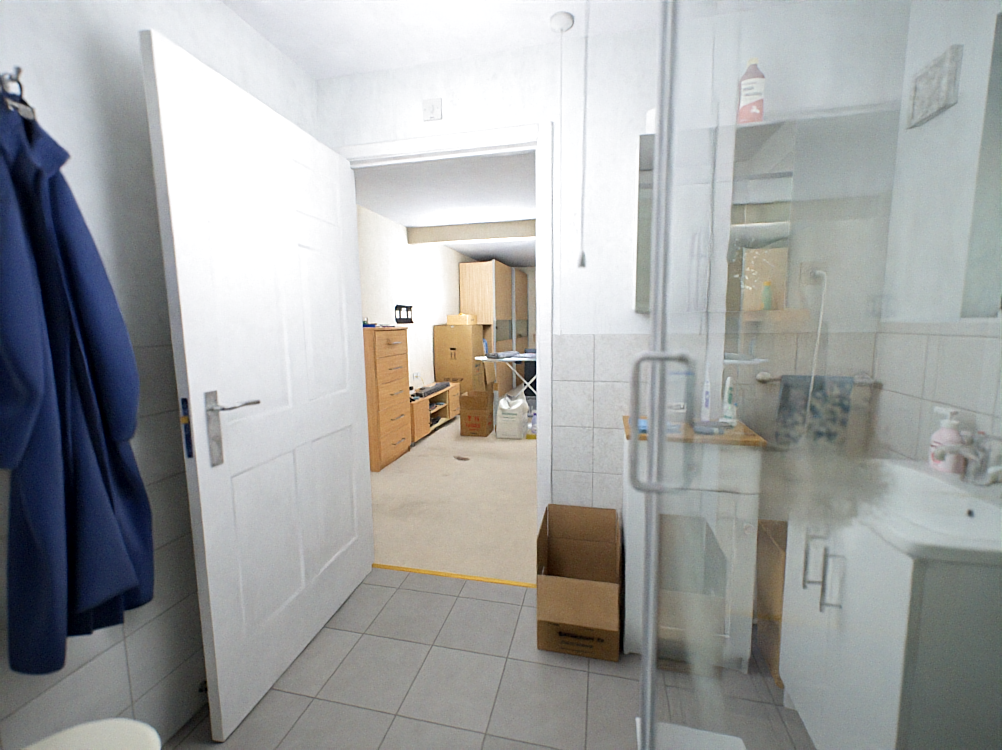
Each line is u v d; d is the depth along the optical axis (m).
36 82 0.987
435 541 2.443
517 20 1.553
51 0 1.013
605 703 1.402
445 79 1.788
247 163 1.350
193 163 1.164
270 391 1.456
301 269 1.614
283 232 1.507
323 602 1.761
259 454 1.407
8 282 0.839
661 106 0.698
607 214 1.707
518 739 1.286
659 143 0.705
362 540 2.061
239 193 1.317
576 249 1.749
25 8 0.968
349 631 1.742
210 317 1.220
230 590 1.299
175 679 1.321
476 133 1.772
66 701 1.054
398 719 1.355
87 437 0.994
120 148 1.156
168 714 1.302
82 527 0.975
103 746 0.822
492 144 1.776
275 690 1.470
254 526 1.393
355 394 1.984
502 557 2.269
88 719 1.100
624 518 1.670
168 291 1.133
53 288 0.948
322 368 1.739
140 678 1.221
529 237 4.652
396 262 4.675
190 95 1.155
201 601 1.237
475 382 5.744
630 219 1.690
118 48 1.150
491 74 1.744
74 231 0.977
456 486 3.253
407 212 4.229
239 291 1.323
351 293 1.942
